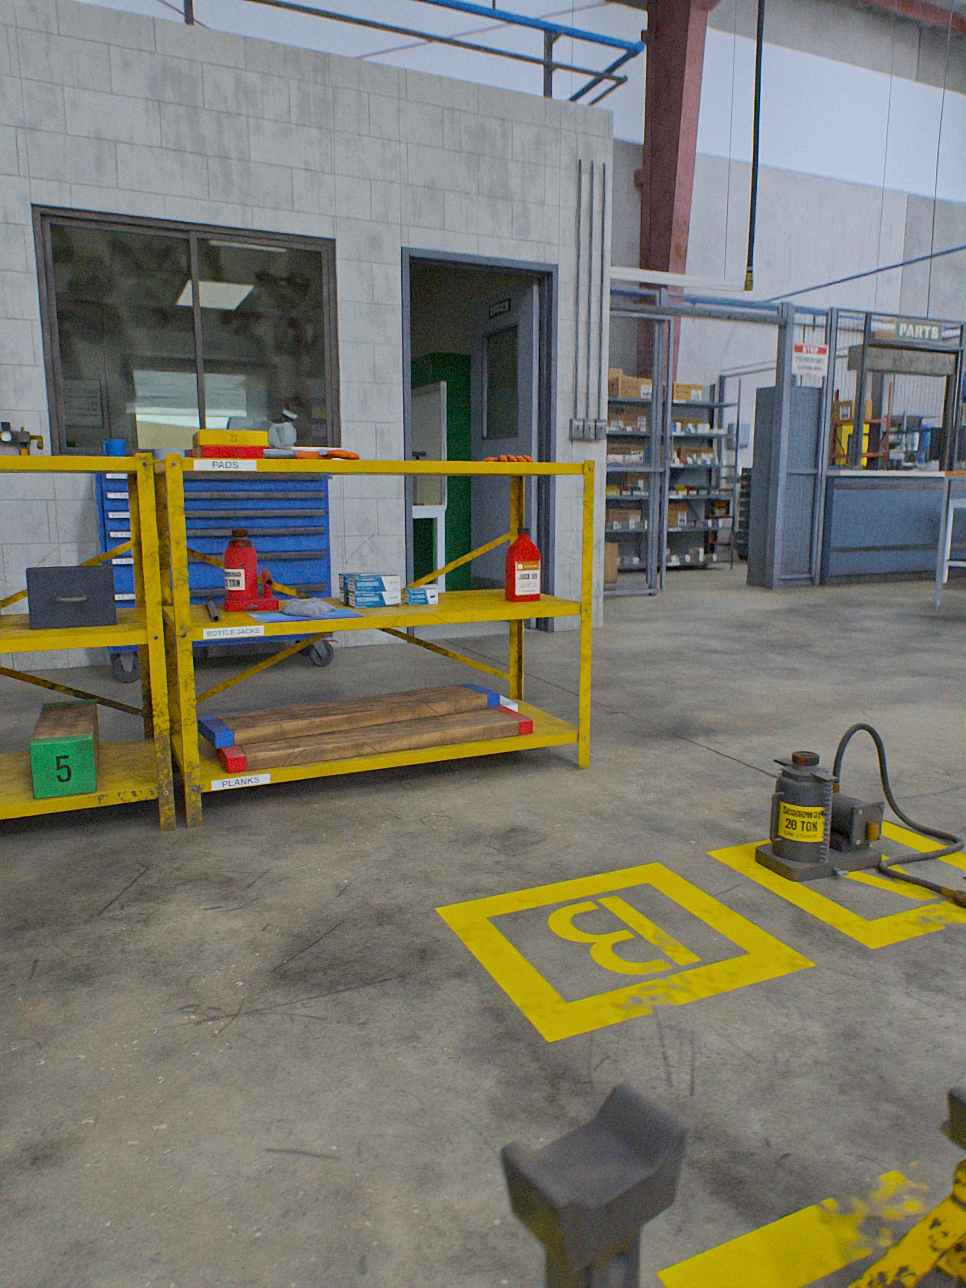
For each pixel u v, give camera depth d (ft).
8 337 13.210
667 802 8.148
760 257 39.705
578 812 7.897
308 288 27.142
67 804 7.122
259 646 15.462
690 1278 3.235
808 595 23.923
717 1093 4.228
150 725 8.830
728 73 37.370
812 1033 4.693
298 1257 3.326
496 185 15.940
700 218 38.121
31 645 6.836
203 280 25.566
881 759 7.332
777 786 6.660
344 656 15.241
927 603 22.252
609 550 23.578
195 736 7.434
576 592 17.938
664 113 35.514
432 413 19.813
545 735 8.925
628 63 35.431
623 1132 2.124
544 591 17.801
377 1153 3.847
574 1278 2.022
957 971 5.295
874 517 26.420
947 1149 3.869
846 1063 4.448
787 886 6.421
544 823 7.638
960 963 5.385
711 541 40.544
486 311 18.800
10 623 7.583
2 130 12.786
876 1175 3.723
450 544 21.720
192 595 12.965
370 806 8.047
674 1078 4.335
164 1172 3.740
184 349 30.483
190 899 6.226
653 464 23.295
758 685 12.989
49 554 13.884
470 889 6.380
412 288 25.796
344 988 5.117
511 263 16.251
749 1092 4.235
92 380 29.430
